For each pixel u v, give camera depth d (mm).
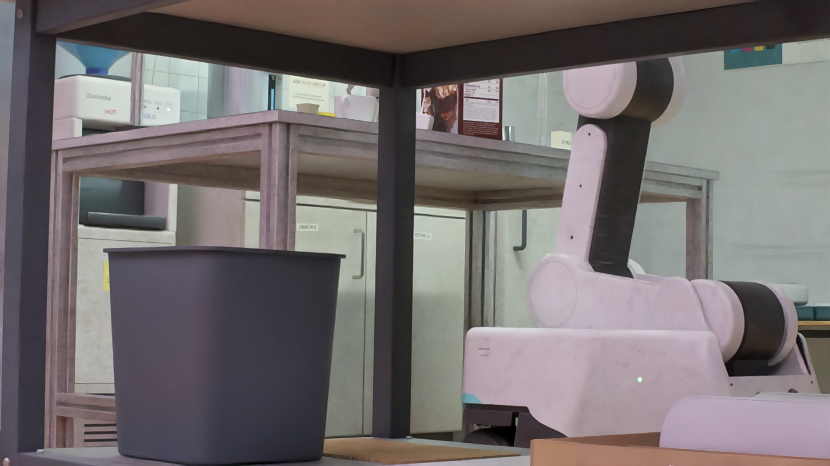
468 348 2964
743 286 2802
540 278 3077
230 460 1744
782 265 5371
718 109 5598
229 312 1738
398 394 2258
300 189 3732
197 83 4391
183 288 1738
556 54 2068
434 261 4323
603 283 2951
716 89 5608
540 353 2855
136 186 3950
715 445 1419
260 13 1997
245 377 1757
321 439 1846
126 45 1965
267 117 2779
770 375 2906
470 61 2181
